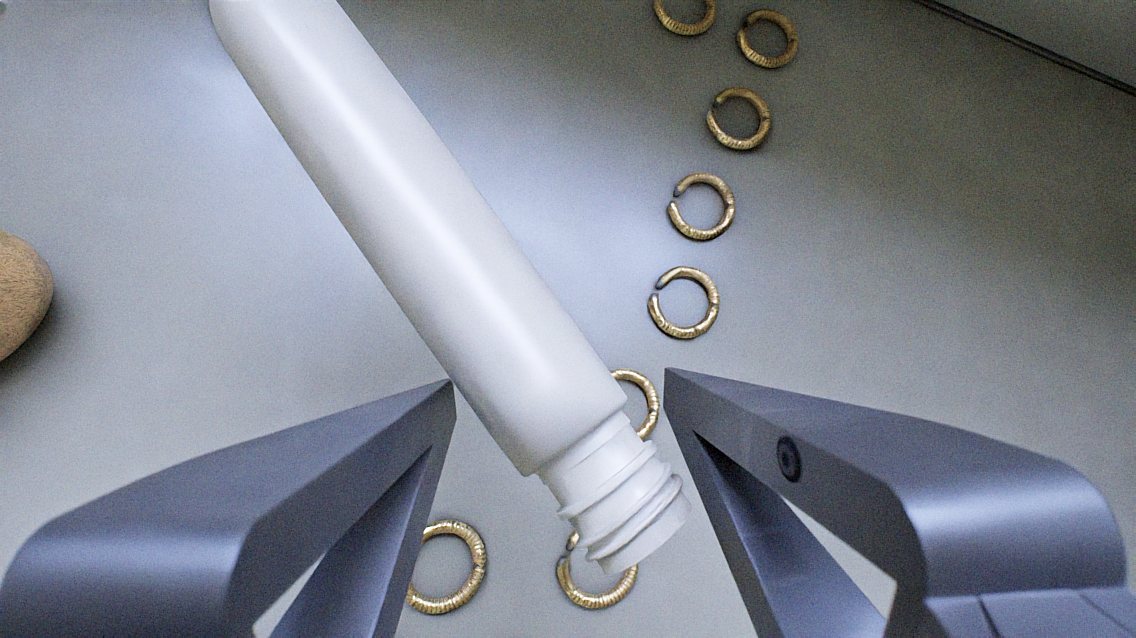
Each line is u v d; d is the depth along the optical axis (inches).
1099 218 11.22
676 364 9.13
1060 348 10.46
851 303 9.90
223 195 8.45
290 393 8.07
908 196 10.54
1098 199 11.31
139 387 7.76
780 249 9.87
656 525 4.20
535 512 8.32
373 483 3.25
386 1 9.51
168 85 8.62
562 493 4.40
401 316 8.54
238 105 8.75
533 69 9.73
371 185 4.02
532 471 4.31
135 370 7.79
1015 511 2.15
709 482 4.19
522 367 3.92
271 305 8.26
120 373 7.75
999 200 10.88
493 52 9.67
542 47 9.85
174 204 8.30
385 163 4.04
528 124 9.51
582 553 8.32
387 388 8.31
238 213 8.43
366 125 4.09
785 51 10.56
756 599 3.55
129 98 8.49
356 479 3.03
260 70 4.22
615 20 10.21
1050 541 2.12
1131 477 10.17
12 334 6.88
